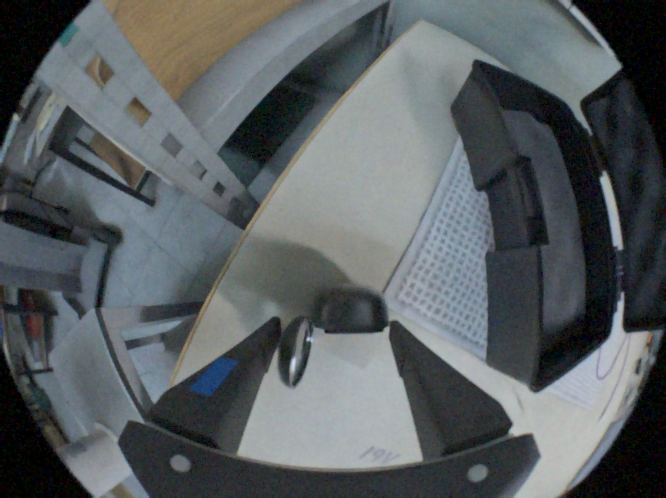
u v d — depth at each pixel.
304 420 0.164
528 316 0.118
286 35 0.152
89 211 0.997
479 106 0.151
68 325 0.880
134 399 0.200
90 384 0.190
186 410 0.055
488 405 0.057
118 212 0.989
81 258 0.820
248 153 0.507
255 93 0.160
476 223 0.184
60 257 0.645
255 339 0.110
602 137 0.111
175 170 0.130
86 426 0.169
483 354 0.168
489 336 0.164
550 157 0.177
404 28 0.282
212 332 0.175
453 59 0.220
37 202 0.610
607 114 0.086
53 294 0.909
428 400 0.069
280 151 0.510
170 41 0.093
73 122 0.348
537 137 0.183
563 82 0.164
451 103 0.207
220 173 0.180
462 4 0.171
